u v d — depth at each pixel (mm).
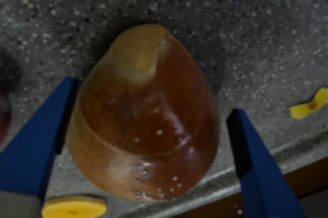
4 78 125
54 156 95
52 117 95
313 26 134
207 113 113
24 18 101
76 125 118
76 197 273
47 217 293
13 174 77
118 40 105
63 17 105
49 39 112
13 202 70
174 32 122
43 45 114
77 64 128
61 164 212
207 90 117
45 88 137
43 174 80
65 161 209
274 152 270
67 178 237
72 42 116
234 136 121
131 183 114
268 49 143
